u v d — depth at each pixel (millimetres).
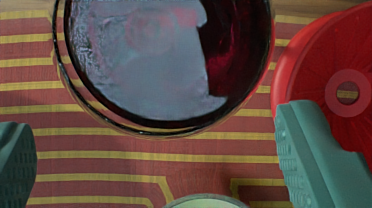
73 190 433
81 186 433
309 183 135
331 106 428
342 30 354
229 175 435
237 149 433
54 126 427
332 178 134
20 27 419
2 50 420
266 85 429
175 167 433
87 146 430
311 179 136
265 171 436
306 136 154
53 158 430
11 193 155
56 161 430
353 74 426
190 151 432
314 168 140
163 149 431
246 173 435
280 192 438
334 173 136
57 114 426
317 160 142
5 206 147
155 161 432
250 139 433
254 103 430
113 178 433
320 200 128
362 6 335
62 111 426
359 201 124
